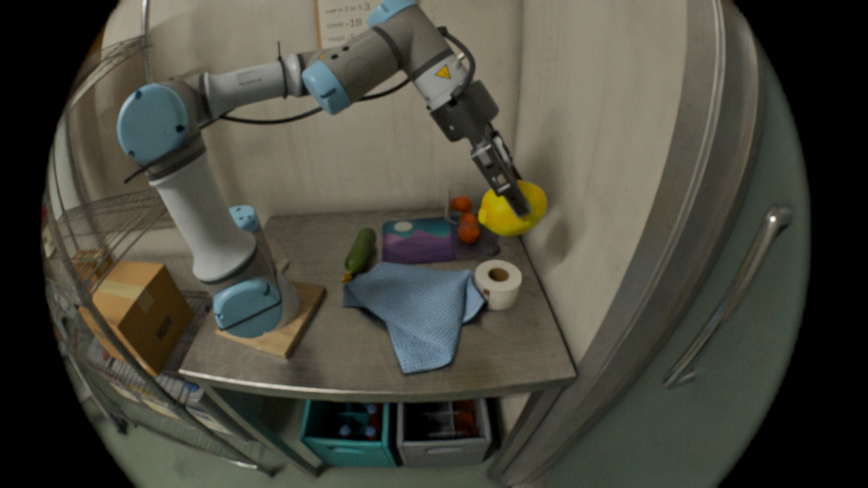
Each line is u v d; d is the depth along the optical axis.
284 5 0.554
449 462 0.892
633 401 0.392
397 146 0.777
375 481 0.888
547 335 0.499
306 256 0.702
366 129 0.747
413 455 0.824
